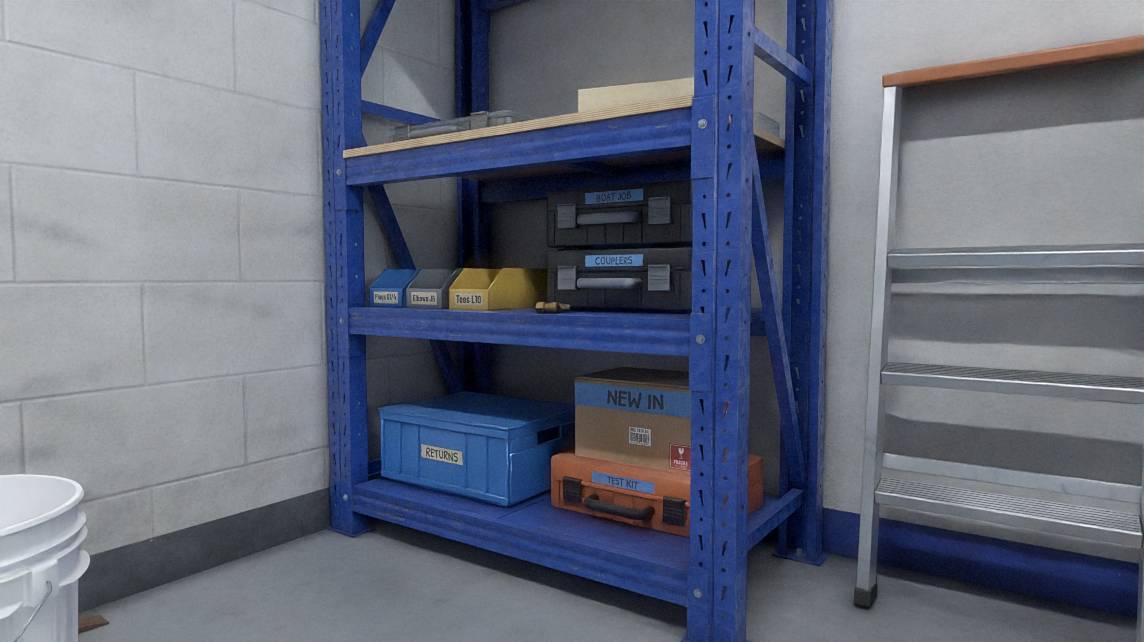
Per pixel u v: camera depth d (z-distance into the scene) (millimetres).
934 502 1252
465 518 1471
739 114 1096
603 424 1480
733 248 1112
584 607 1317
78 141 1272
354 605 1326
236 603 1334
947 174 1408
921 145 1432
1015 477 1250
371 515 1641
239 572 1475
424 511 1544
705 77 1171
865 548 1310
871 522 1308
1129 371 1261
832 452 1561
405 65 1888
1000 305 1368
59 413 1261
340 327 1666
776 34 1586
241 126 1520
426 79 1951
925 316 1443
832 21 1487
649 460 1423
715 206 1127
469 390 2119
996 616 1280
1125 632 1222
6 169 1187
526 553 1385
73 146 1265
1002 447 1377
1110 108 1258
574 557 1317
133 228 1351
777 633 1220
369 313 1610
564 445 1660
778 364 1392
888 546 1504
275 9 1576
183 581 1431
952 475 1305
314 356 1687
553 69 1934
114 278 1327
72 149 1264
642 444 1430
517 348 2053
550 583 1420
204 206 1461
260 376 1575
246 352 1546
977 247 1295
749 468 1451
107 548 1332
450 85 2027
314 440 1695
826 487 1572
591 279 1383
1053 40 1300
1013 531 1374
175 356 1423
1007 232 1355
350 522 1681
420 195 1947
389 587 1403
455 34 2037
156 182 1383
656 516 1373
